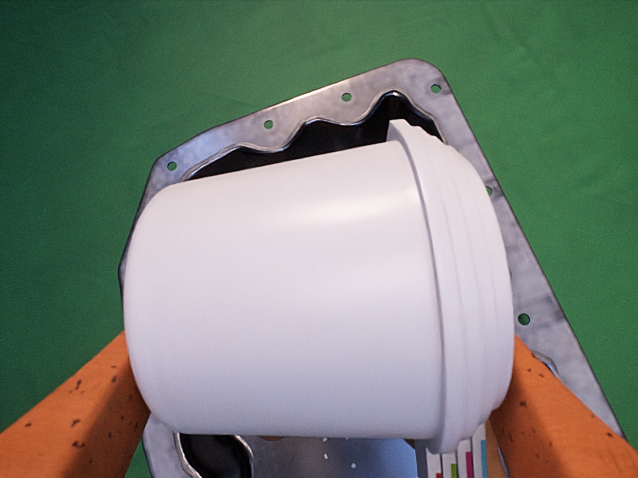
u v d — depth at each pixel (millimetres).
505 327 81
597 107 355
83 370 87
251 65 395
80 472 73
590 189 337
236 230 87
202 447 273
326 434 95
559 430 76
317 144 325
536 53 373
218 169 308
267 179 97
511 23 382
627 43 367
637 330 308
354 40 392
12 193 382
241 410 88
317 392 83
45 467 68
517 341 97
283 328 81
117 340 95
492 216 85
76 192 377
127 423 90
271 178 97
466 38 382
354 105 301
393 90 301
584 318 313
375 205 84
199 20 414
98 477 79
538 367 90
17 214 376
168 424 95
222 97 389
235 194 95
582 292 318
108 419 82
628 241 324
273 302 81
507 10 386
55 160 387
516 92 365
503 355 83
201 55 403
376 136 327
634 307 312
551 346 250
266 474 302
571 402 81
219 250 86
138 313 85
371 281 79
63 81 409
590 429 76
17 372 340
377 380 81
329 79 384
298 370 82
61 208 374
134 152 382
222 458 281
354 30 395
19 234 371
